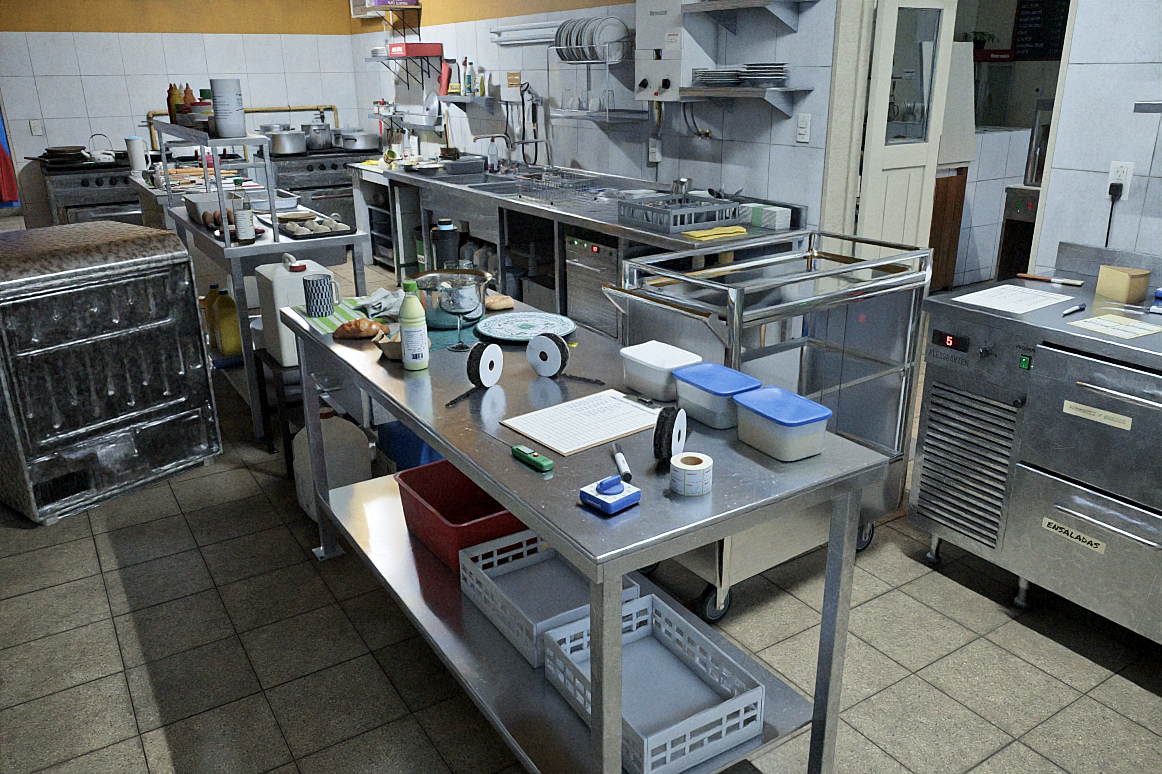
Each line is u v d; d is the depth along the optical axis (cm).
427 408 192.4
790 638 254.7
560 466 163.6
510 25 573.7
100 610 272.1
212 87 349.0
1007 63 1078.6
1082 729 218.6
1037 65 1069.7
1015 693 231.4
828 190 381.8
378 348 234.6
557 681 197.1
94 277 317.8
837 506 170.2
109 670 244.6
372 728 221.9
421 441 334.2
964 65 593.9
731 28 406.7
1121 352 217.4
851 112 376.3
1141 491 220.0
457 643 214.9
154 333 340.4
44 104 716.4
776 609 268.4
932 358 266.5
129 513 331.9
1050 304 253.4
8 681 240.7
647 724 186.5
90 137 704.9
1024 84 1087.5
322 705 230.0
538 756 179.3
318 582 285.5
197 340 357.4
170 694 234.8
